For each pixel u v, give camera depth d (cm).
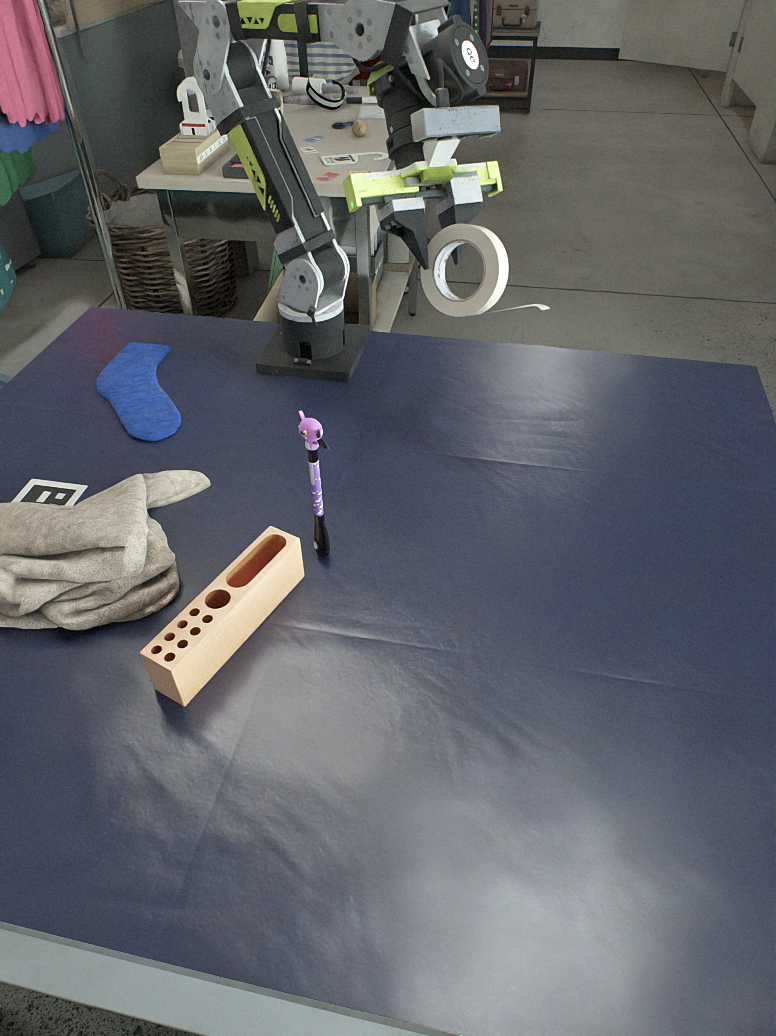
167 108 402.6
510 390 99.8
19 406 98.7
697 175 410.3
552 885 51.6
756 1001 46.1
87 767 58.9
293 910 50.6
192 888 51.8
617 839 54.0
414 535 78.7
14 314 293.8
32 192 352.3
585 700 63.0
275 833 54.7
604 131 479.1
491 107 70.0
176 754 59.7
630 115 508.7
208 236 183.6
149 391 99.2
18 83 168.8
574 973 47.5
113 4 335.9
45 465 88.9
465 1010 46.0
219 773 58.4
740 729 60.6
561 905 50.6
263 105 88.6
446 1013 45.9
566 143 459.5
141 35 367.1
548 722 61.4
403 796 56.8
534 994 46.6
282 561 69.1
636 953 48.3
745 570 74.1
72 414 97.1
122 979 97.1
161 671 60.4
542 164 428.1
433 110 67.3
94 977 97.3
